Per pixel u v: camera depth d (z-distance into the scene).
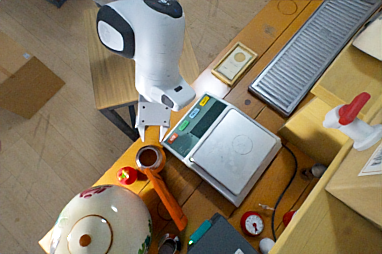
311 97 0.795
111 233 0.494
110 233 0.493
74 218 0.512
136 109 1.659
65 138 1.608
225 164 0.647
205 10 1.905
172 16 0.384
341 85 0.469
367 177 0.255
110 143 1.589
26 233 1.434
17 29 1.891
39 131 1.628
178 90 0.471
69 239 0.490
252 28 0.886
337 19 0.866
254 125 0.679
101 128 1.623
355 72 0.477
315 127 0.590
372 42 0.451
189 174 0.728
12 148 1.596
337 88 0.467
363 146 0.302
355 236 0.307
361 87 0.467
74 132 1.620
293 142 0.733
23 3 1.965
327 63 0.813
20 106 1.534
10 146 1.601
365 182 0.251
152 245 0.670
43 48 1.835
